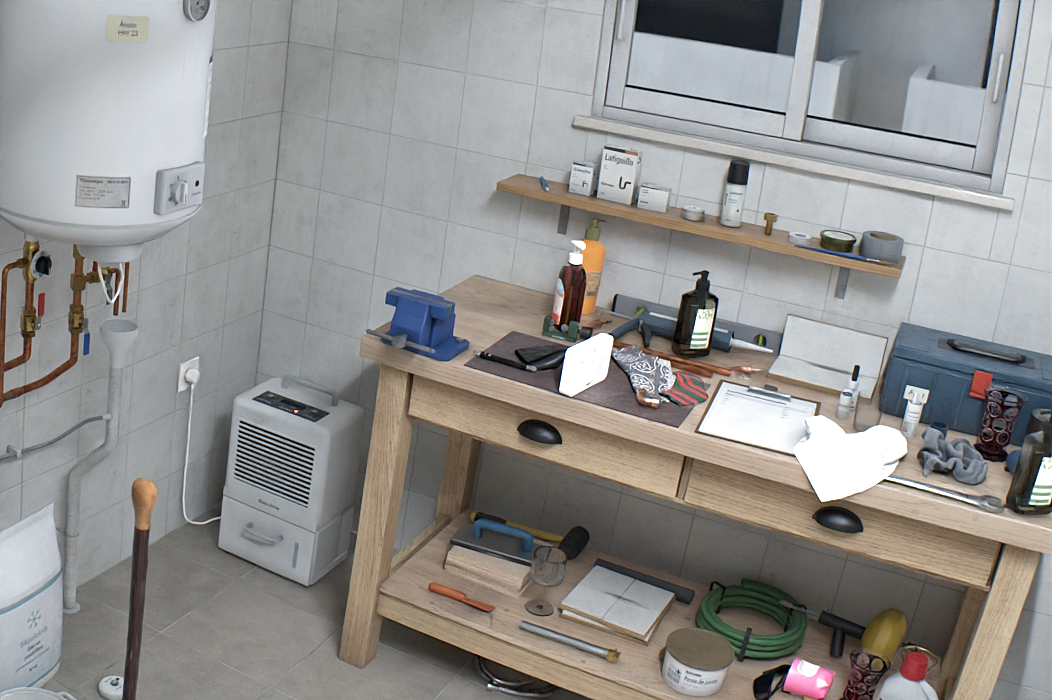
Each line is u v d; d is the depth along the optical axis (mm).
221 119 3203
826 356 2507
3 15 2225
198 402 3342
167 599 2998
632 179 2764
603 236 2902
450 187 3146
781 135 2626
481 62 3064
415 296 2532
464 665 2776
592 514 2963
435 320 2525
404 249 3243
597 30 2870
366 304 3328
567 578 2767
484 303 2890
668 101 2784
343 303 3373
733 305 2714
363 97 3281
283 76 3419
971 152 2390
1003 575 1869
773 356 2614
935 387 2222
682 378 2423
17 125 2218
